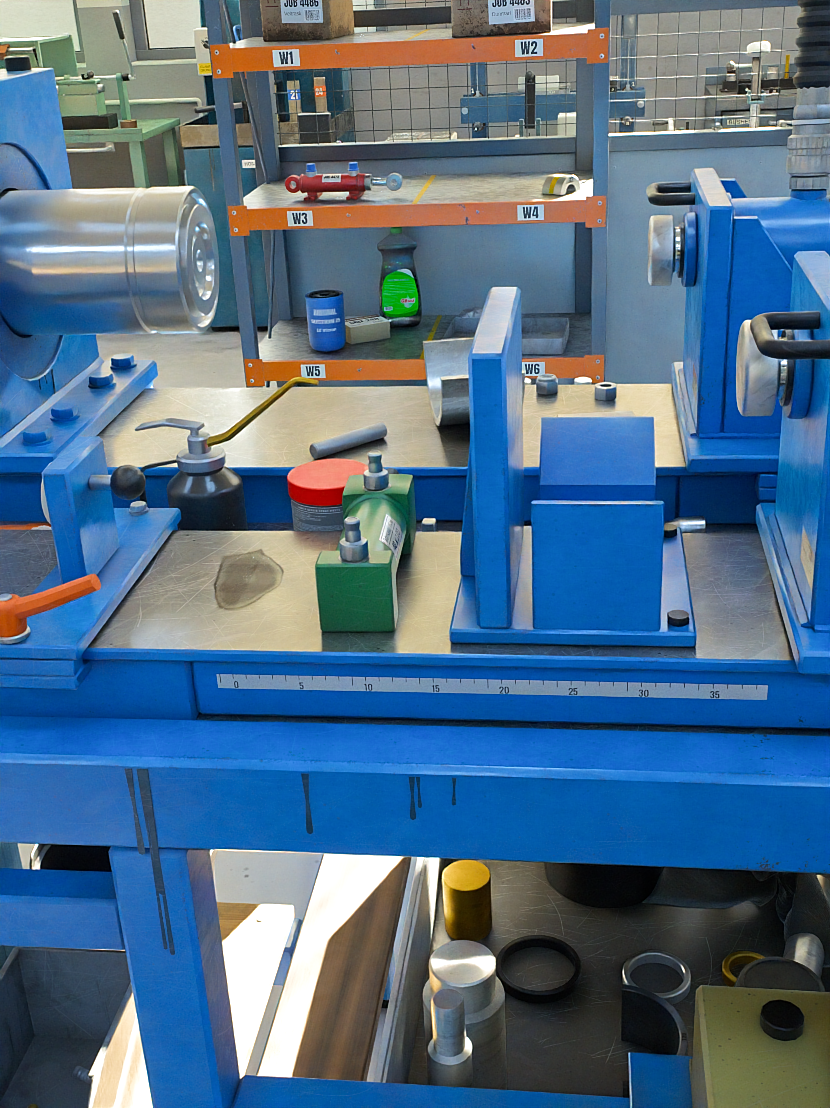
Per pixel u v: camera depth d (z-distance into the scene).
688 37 5.506
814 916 1.463
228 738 0.957
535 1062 1.358
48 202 1.324
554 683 0.944
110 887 1.021
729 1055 0.967
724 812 0.895
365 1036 1.409
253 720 0.986
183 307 1.316
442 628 0.969
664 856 0.916
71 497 0.997
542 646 0.937
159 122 5.716
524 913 1.566
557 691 0.947
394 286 3.427
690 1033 1.384
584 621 0.929
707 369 1.233
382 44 2.899
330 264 3.593
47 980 1.397
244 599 1.028
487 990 1.254
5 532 1.176
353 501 1.073
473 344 0.881
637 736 0.934
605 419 1.049
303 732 0.959
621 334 3.577
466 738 0.942
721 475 1.244
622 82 5.263
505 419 0.871
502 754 0.921
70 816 0.964
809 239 1.238
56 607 0.944
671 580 0.997
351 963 1.511
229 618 1.000
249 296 3.175
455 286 3.577
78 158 6.024
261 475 1.301
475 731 0.950
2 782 0.959
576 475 1.019
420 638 0.956
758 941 1.506
